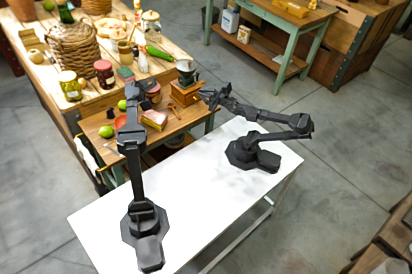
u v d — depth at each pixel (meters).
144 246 1.057
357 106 2.899
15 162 2.077
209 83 2.928
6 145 2.171
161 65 1.604
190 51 3.304
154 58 1.647
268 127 2.571
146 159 1.709
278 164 1.379
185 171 1.365
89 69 1.407
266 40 3.195
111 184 1.784
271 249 1.819
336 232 1.940
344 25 2.607
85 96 1.373
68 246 1.715
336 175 2.272
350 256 1.836
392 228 1.558
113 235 1.127
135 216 1.058
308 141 2.499
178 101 1.515
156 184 1.302
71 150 2.196
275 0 2.430
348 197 2.142
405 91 3.161
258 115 1.217
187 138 1.862
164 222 1.174
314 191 2.149
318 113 2.768
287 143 2.459
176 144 1.730
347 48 2.682
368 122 2.747
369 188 2.216
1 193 1.904
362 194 2.172
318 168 2.304
